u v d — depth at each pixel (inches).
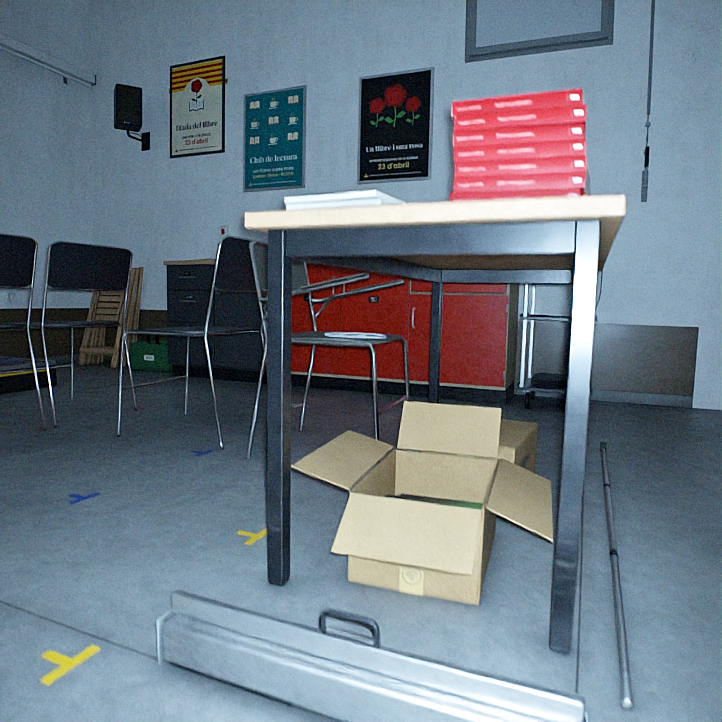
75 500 60.64
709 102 119.65
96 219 191.15
